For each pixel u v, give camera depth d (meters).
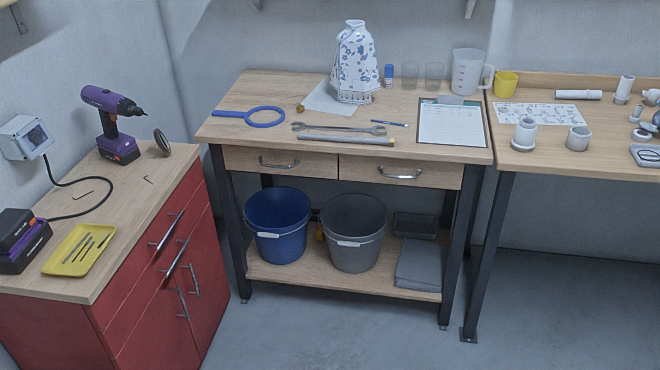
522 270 2.268
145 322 1.388
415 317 2.070
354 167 1.623
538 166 1.404
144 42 1.884
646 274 2.228
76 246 1.222
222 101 1.822
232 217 1.871
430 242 2.149
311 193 2.407
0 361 1.325
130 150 1.525
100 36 1.621
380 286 2.006
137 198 1.391
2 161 1.274
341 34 1.644
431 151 1.512
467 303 2.122
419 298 1.961
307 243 2.222
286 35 1.936
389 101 1.787
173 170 1.500
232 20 1.939
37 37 1.354
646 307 2.080
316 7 1.847
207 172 2.449
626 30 1.698
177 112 2.198
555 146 1.480
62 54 1.455
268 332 2.028
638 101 1.696
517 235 2.331
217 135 1.623
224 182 1.770
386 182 1.637
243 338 2.007
